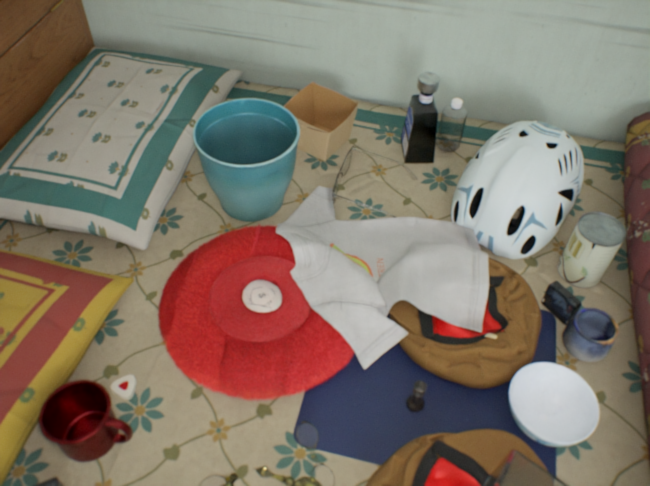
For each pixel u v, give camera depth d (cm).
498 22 120.4
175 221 113.0
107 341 96.0
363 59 133.7
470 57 127.3
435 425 88.0
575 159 107.7
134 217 103.5
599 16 114.9
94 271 97.6
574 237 100.4
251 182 102.1
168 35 141.3
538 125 109.3
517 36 121.6
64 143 111.1
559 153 104.9
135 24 141.3
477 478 78.0
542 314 101.0
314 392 90.9
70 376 88.8
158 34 141.8
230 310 94.2
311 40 133.3
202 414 88.4
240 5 131.2
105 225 103.0
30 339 85.2
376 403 90.0
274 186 105.1
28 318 87.0
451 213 113.4
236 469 83.3
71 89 123.2
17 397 80.5
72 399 84.5
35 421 82.0
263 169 100.2
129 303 100.8
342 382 92.1
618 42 117.6
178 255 107.7
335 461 84.4
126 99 120.3
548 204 101.9
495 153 105.4
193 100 122.5
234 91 139.6
